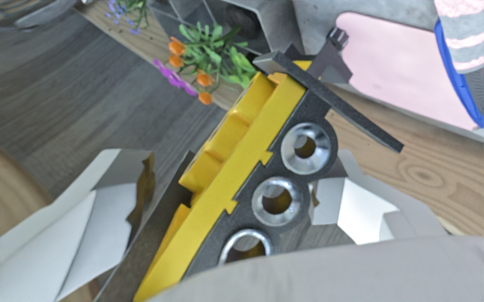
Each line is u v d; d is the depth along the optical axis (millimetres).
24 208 386
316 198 89
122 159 82
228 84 470
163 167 449
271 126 79
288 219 74
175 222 83
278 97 81
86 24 767
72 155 494
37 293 70
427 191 311
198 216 71
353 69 378
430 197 306
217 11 383
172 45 281
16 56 719
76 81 624
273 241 73
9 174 422
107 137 509
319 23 361
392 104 388
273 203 82
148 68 616
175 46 276
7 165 433
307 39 398
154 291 67
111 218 74
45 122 554
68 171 478
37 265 68
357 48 346
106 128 521
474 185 307
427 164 334
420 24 277
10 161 443
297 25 383
